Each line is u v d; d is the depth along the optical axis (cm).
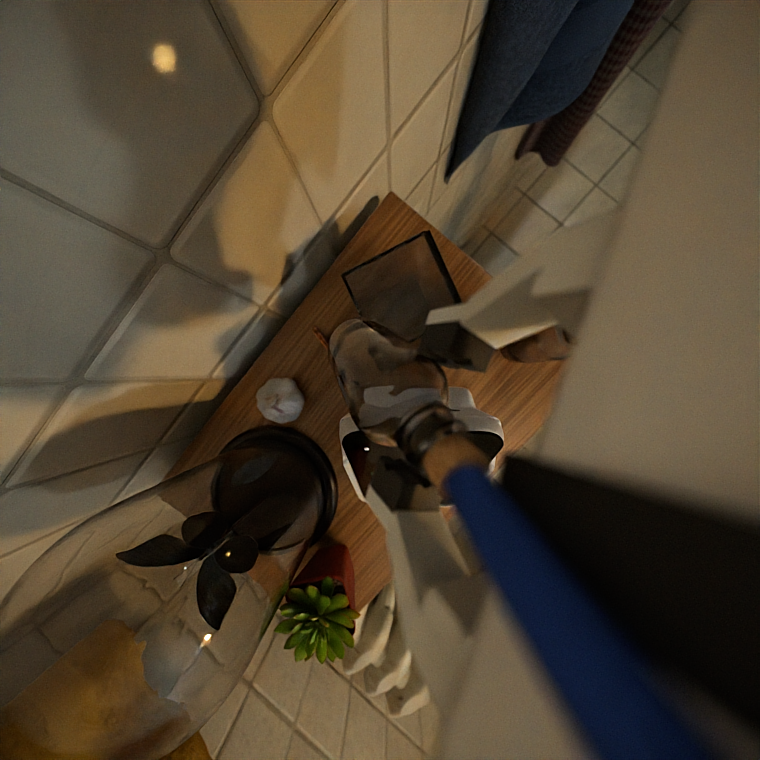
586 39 22.9
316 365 26.5
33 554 22.9
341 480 27.0
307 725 40.5
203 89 10.6
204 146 12.0
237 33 10.2
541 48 21.4
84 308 12.7
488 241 98.9
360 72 15.6
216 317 20.5
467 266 24.5
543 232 96.9
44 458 16.9
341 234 26.5
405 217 24.8
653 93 90.7
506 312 5.5
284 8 10.8
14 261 9.7
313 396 26.7
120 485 26.3
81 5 7.3
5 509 17.2
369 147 20.8
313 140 16.3
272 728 37.5
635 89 91.2
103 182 10.2
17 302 10.6
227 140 12.5
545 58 24.9
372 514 26.9
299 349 26.6
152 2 8.2
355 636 44.7
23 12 6.8
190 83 10.2
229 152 13.0
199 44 9.6
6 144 7.9
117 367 16.5
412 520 6.0
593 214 94.9
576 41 23.1
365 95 17.1
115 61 8.4
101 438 19.7
